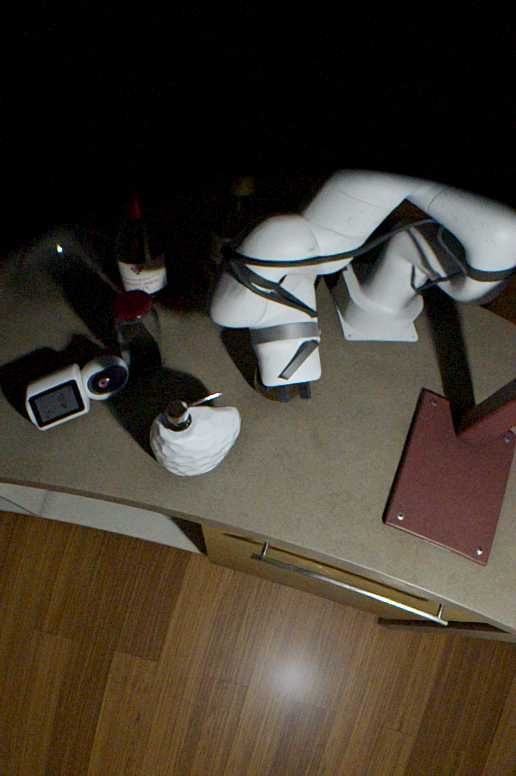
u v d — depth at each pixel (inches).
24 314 21.59
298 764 69.44
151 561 60.88
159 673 64.15
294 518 28.28
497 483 28.94
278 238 11.33
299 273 13.68
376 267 19.37
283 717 67.78
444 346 26.64
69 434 24.89
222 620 63.92
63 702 62.92
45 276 20.82
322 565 37.01
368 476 28.28
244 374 25.66
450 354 26.84
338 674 67.62
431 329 26.21
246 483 27.40
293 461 27.47
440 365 26.99
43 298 21.48
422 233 15.05
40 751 63.75
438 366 26.99
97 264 21.38
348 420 27.28
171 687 64.77
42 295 21.37
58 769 64.66
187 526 55.61
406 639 67.93
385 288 20.63
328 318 25.26
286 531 28.39
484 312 26.15
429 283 17.65
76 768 65.03
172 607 62.60
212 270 23.09
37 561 58.30
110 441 25.49
